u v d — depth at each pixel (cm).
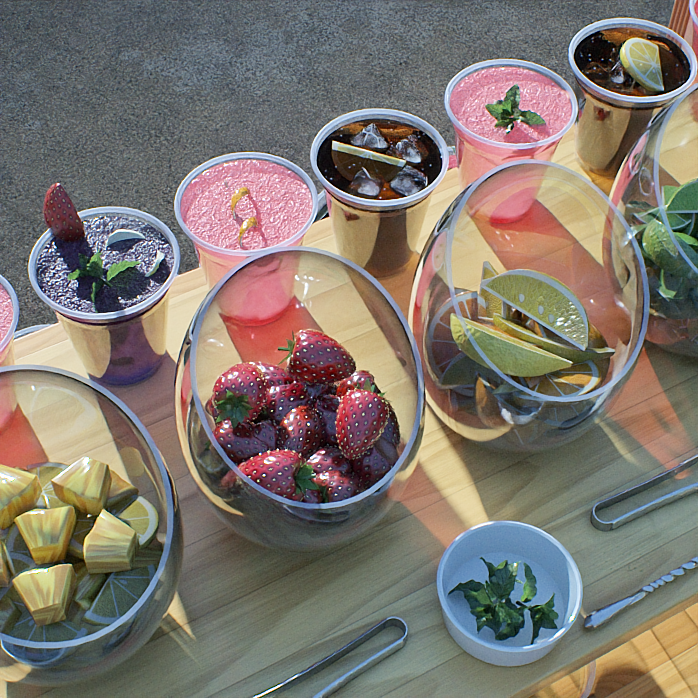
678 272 80.2
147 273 78.1
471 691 71.0
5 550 67.4
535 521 78.0
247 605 74.2
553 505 78.8
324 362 72.4
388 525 77.7
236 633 73.0
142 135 266.3
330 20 291.9
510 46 286.9
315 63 282.1
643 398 84.1
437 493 79.2
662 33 290.8
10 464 80.1
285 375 75.0
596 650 73.0
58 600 63.5
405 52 285.0
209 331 87.1
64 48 284.0
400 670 71.8
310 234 93.1
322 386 75.4
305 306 88.7
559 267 91.4
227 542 76.8
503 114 86.7
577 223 94.2
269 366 75.5
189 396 83.6
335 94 275.5
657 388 84.7
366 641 72.8
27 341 86.3
